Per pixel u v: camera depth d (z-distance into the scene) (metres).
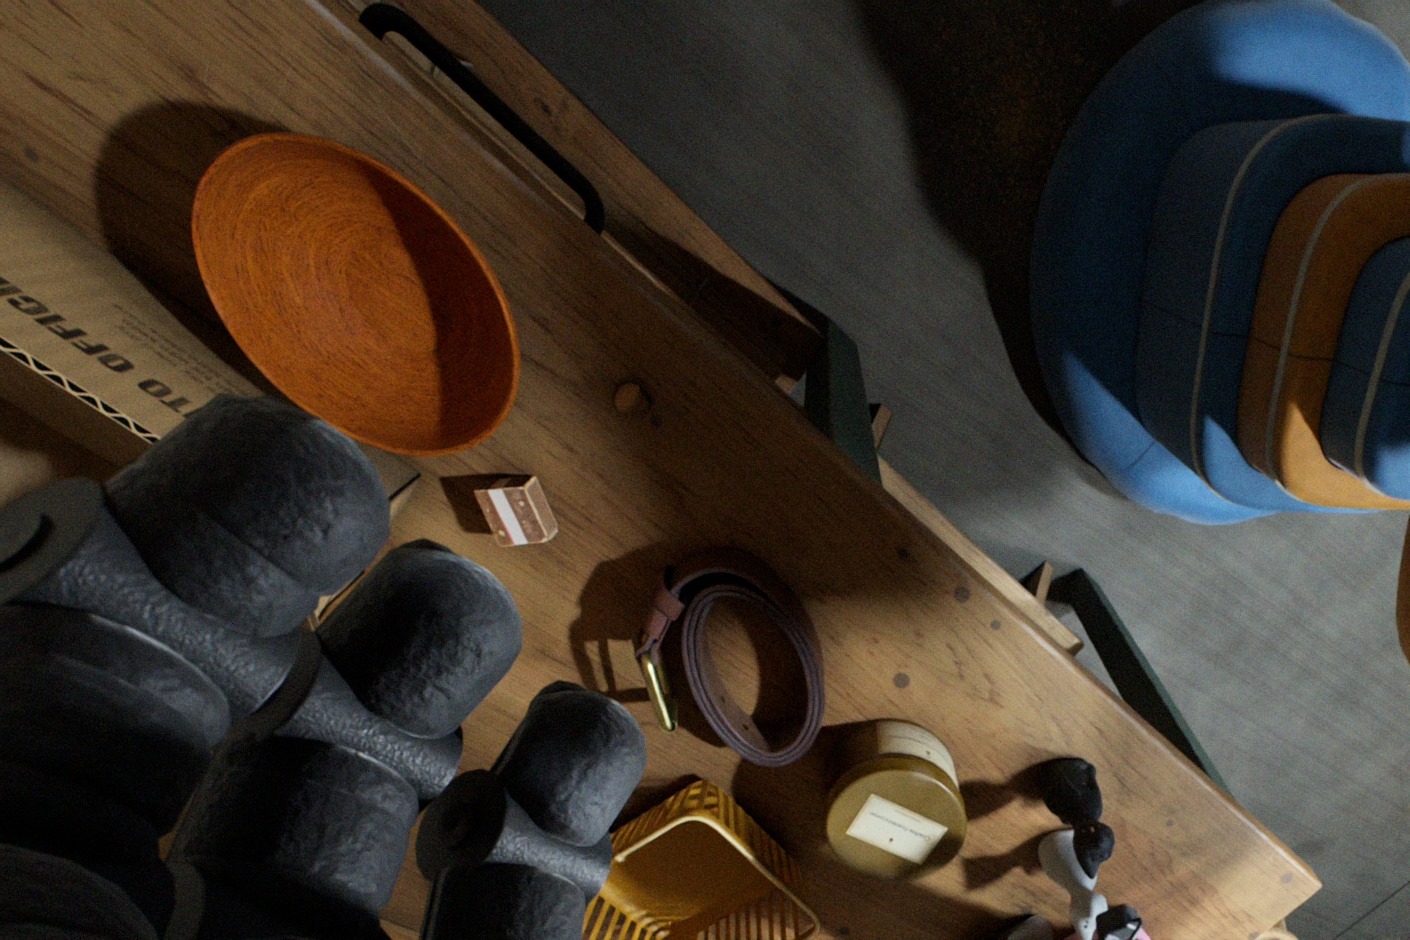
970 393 1.242
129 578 0.067
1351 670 1.708
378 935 0.092
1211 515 1.269
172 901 0.069
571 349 0.452
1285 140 0.773
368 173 0.373
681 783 0.635
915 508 1.101
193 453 0.069
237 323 0.384
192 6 0.353
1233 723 1.733
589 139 0.866
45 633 0.063
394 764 0.093
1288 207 0.801
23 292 0.342
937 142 1.053
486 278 0.388
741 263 0.955
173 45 0.358
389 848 0.092
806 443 0.504
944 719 0.646
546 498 0.495
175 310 0.402
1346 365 0.773
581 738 0.106
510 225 0.416
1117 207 0.992
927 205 1.091
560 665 0.559
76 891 0.059
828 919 0.753
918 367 1.206
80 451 0.435
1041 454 1.317
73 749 0.063
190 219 0.392
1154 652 1.587
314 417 0.074
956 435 1.274
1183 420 0.971
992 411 1.263
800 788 0.659
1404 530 1.530
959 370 1.219
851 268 1.117
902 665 0.610
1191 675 1.637
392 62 0.380
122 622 0.068
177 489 0.069
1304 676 1.694
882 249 1.111
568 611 0.538
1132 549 1.447
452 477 0.479
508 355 0.422
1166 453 1.186
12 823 0.061
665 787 0.634
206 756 0.073
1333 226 0.728
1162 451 1.183
